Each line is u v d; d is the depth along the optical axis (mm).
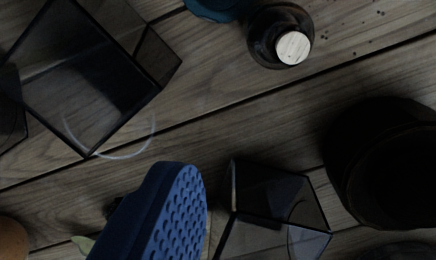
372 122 205
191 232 88
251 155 272
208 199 303
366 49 224
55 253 348
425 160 182
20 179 300
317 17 216
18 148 283
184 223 84
